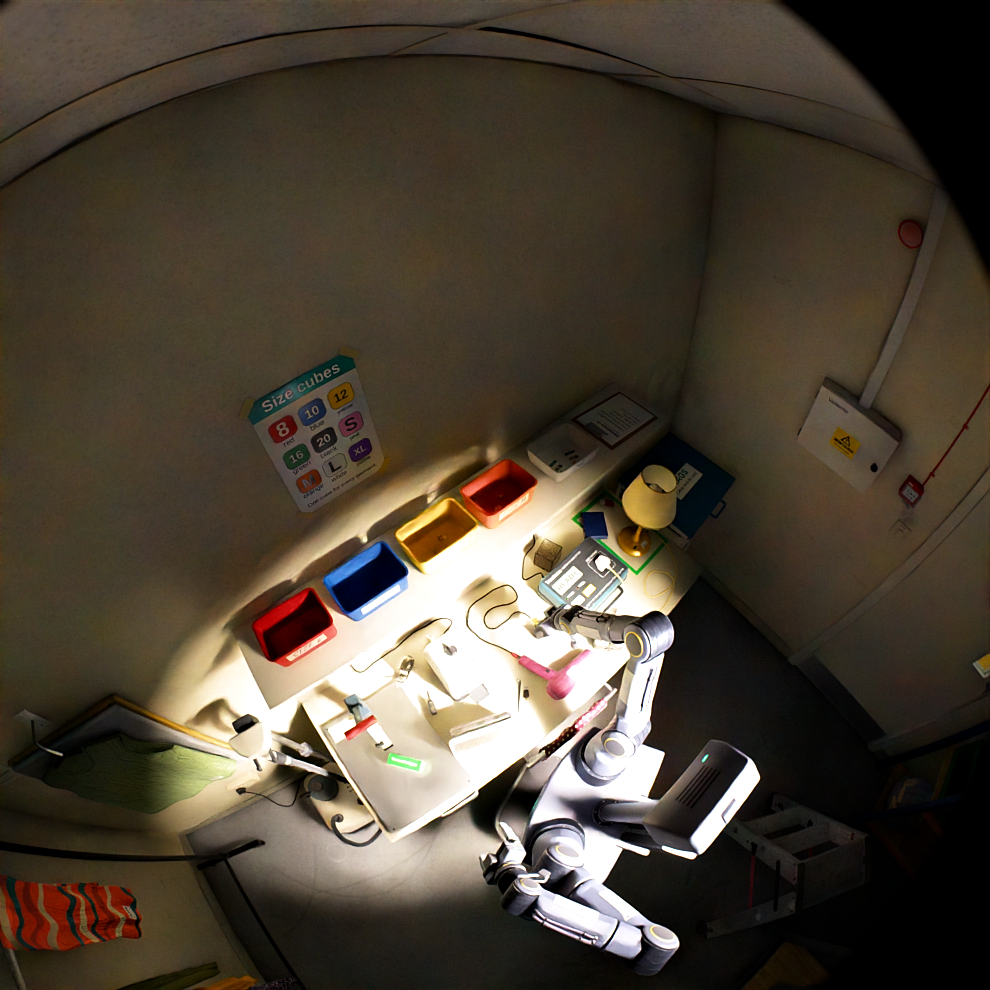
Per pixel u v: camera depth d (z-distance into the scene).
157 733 0.981
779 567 1.586
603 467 1.063
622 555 1.485
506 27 0.272
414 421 0.908
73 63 0.110
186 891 1.371
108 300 0.437
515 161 0.609
